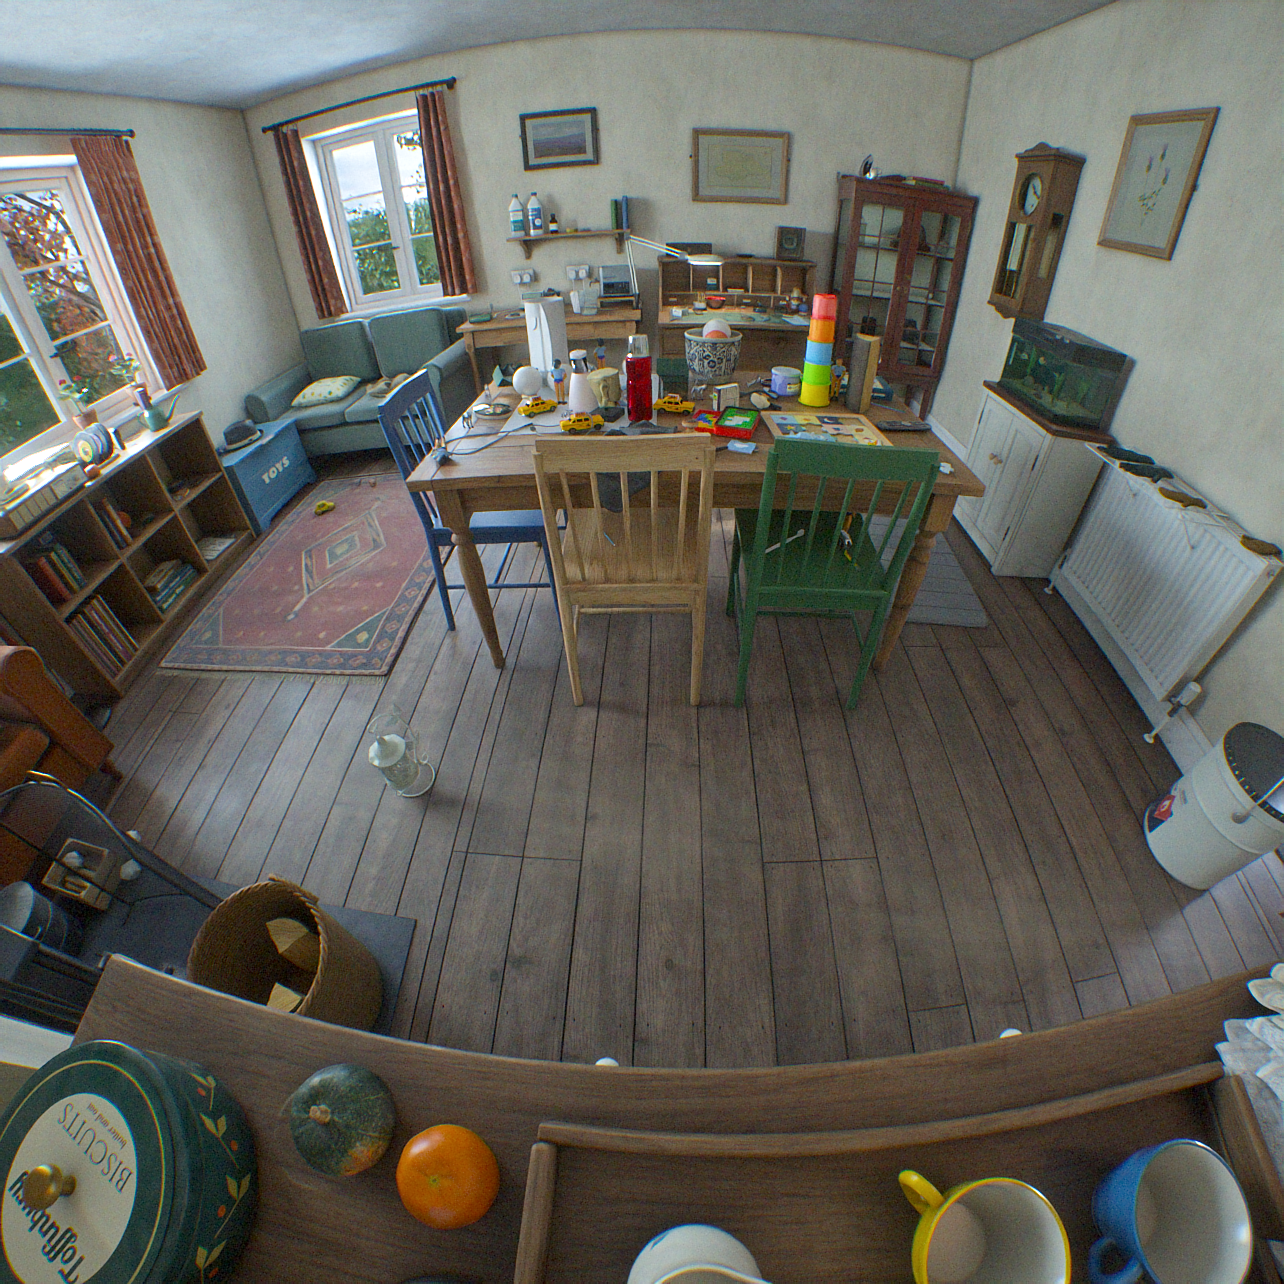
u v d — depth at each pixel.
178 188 1.879
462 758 1.538
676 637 1.897
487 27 1.798
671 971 1.096
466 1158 0.231
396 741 1.357
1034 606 1.985
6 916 0.829
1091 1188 0.204
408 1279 0.200
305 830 1.344
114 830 0.715
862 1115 0.273
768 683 1.728
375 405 2.823
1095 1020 0.289
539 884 1.257
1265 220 0.836
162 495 1.914
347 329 2.941
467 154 2.478
